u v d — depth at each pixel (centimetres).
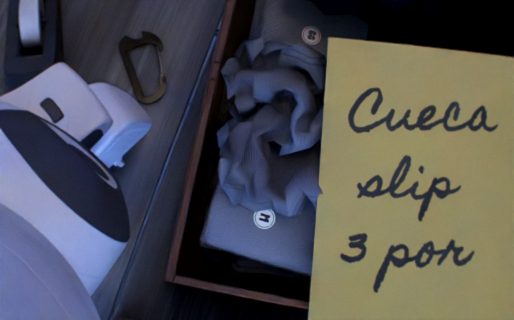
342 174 49.4
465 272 49.1
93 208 34.8
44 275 13.4
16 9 63.3
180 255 65.0
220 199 50.4
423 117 49.7
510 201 49.5
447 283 49.1
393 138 49.6
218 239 49.9
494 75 49.9
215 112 68.1
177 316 64.5
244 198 50.1
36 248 14.5
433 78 49.8
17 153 34.4
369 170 49.5
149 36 68.5
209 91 51.4
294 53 51.2
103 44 68.1
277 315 66.1
